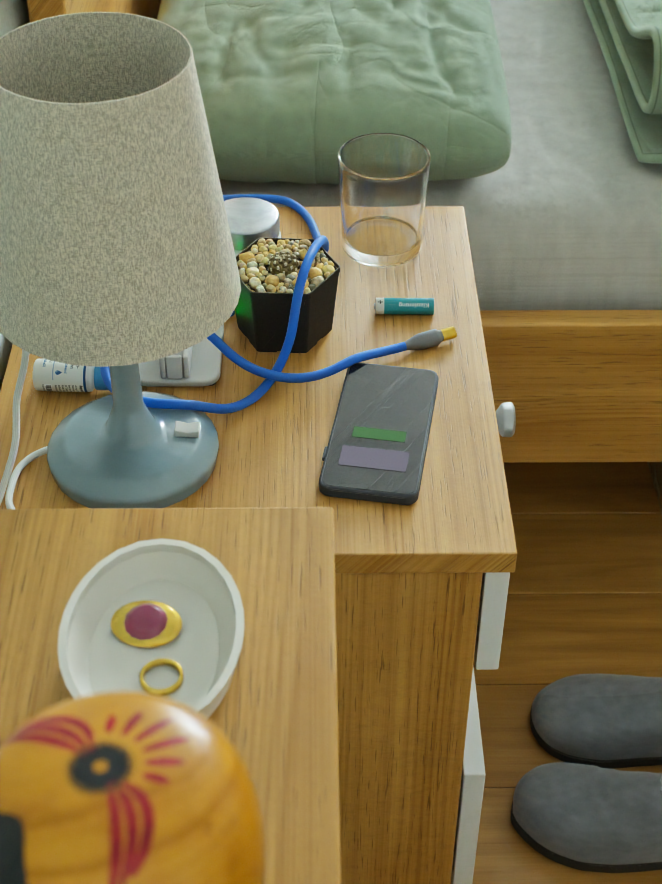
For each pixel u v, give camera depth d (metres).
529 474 1.895
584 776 1.458
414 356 1.164
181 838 0.359
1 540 0.774
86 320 0.889
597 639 1.677
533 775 1.470
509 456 1.587
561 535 1.808
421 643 1.060
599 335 1.480
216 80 1.434
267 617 0.732
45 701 0.690
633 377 1.517
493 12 1.823
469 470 1.059
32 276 0.883
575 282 1.498
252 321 1.148
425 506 1.030
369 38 1.465
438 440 1.085
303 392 1.128
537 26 1.788
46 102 0.814
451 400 1.121
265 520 0.787
